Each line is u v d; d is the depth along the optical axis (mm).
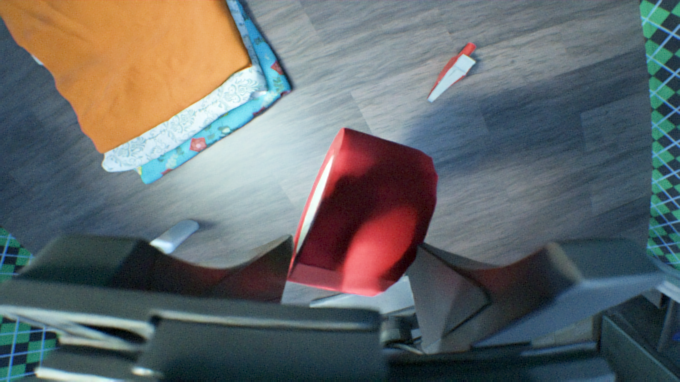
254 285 92
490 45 292
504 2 270
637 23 274
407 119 333
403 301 448
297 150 349
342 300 444
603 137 341
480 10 275
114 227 397
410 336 414
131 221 392
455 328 80
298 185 369
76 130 327
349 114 330
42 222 393
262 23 281
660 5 244
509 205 386
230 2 255
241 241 407
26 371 337
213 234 402
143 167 340
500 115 330
